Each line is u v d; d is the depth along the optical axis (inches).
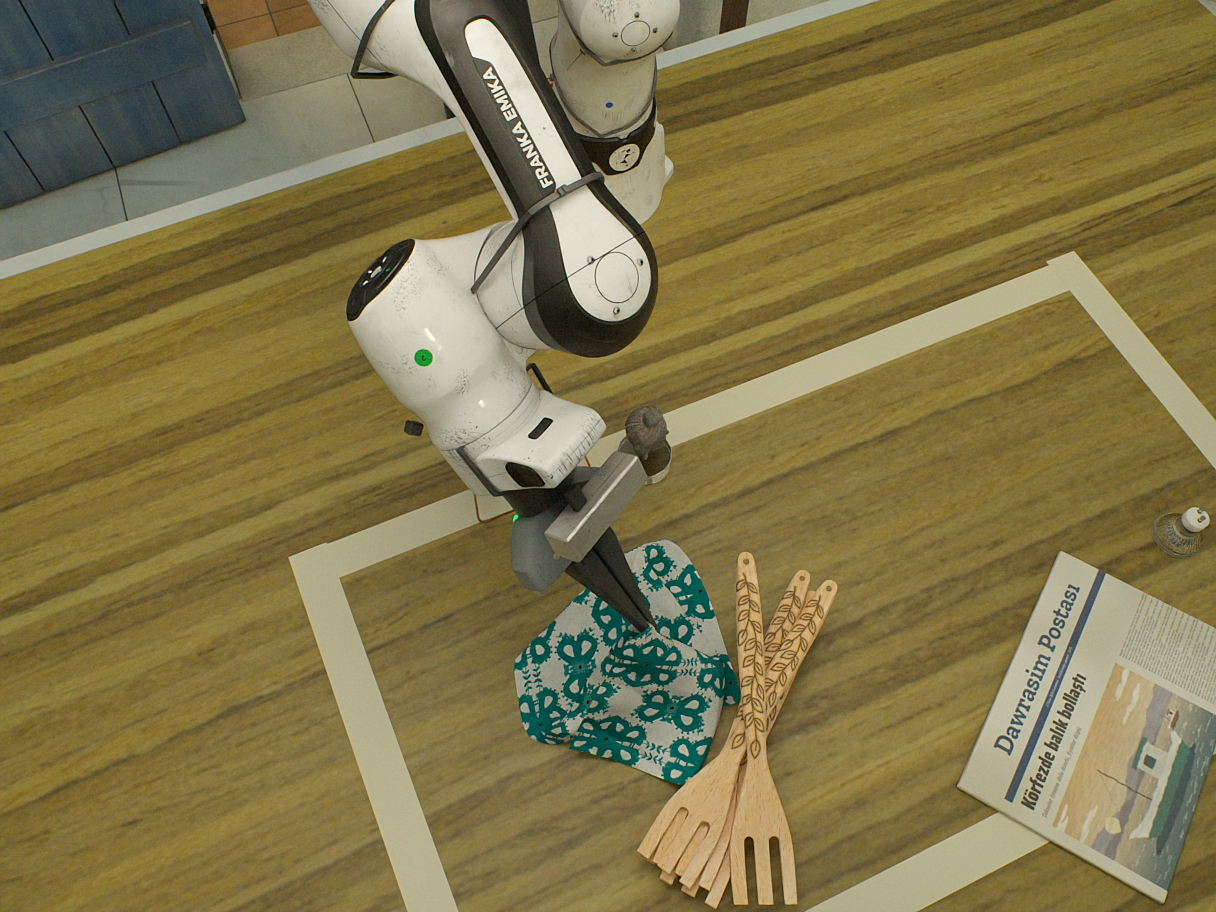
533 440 28.70
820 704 38.18
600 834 36.01
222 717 37.97
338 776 36.96
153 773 37.00
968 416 44.09
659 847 34.90
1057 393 44.64
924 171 50.80
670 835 35.15
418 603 40.09
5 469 42.92
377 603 40.09
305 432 43.75
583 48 37.65
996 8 56.56
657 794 36.65
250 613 39.90
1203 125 52.33
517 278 27.11
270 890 35.14
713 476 42.73
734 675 38.67
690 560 40.94
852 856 35.65
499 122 25.38
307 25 106.68
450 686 38.52
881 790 36.70
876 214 49.48
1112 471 42.82
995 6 56.64
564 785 36.81
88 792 36.68
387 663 38.95
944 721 37.87
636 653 34.50
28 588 40.39
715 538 41.39
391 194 50.12
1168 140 51.82
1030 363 45.39
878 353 45.64
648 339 46.01
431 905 34.90
